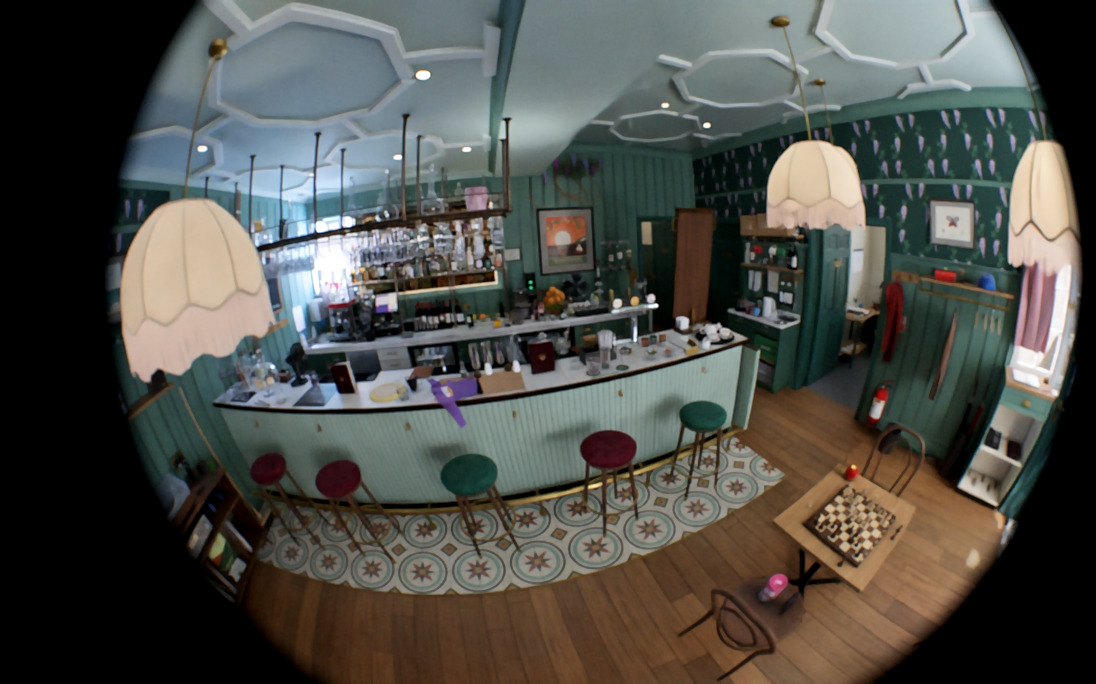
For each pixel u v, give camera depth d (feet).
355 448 4.816
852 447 6.156
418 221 6.591
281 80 2.065
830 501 2.881
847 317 10.942
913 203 5.172
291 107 2.871
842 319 10.593
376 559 3.596
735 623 1.946
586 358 6.918
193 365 2.403
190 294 0.810
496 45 3.269
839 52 3.738
